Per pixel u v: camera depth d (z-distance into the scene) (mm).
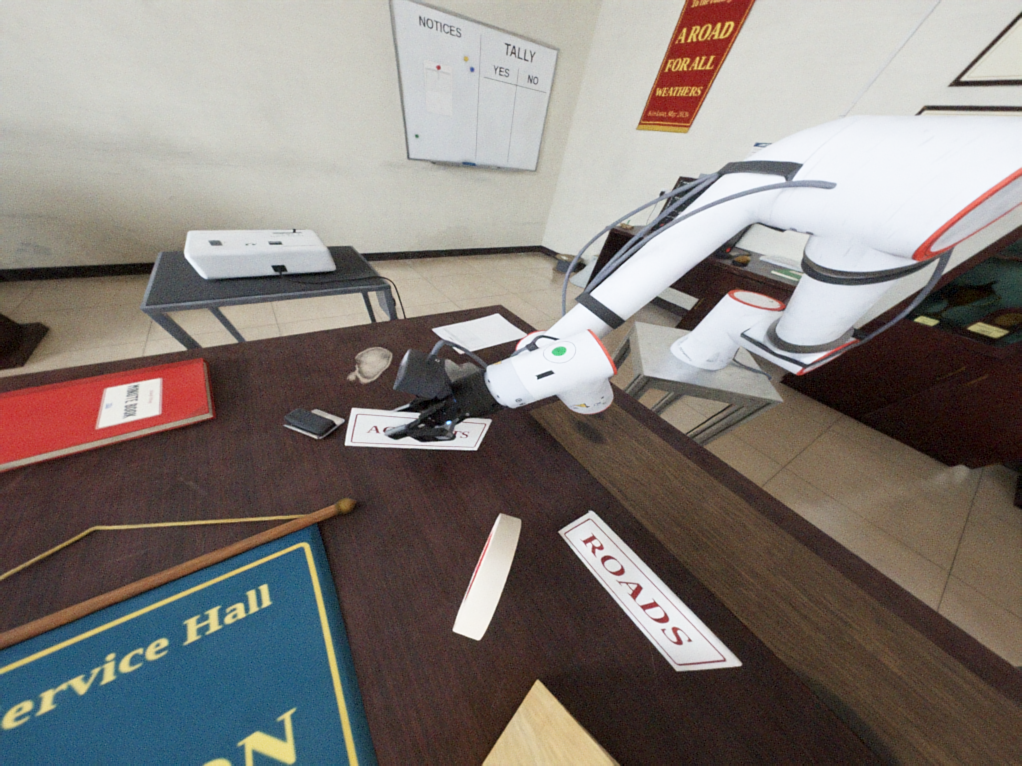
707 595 354
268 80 1740
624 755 252
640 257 390
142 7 1402
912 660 326
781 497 1256
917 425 1511
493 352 708
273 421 480
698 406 1676
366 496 401
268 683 260
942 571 1082
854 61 1439
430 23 1849
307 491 398
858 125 263
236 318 1845
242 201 2099
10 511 341
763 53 1656
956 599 1010
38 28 1331
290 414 468
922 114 1351
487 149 2560
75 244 1890
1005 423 1298
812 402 1833
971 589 1042
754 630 331
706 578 368
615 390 646
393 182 2439
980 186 213
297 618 296
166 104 1642
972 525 1254
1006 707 304
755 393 683
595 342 313
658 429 566
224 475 402
